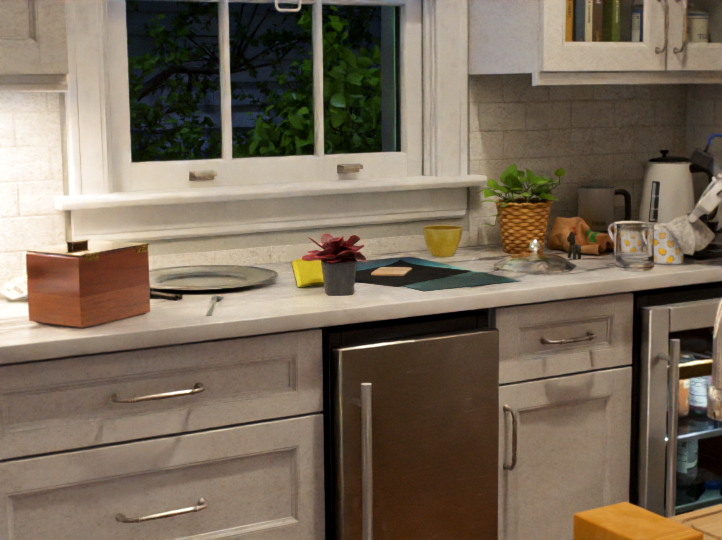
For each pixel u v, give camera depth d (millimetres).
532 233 3139
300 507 2463
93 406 2238
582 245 3196
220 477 2379
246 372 2378
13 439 2167
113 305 2306
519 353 2688
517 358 2680
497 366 2606
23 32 2383
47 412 2198
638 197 3592
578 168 3473
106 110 2800
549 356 2722
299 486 2457
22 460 2180
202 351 2320
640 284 2784
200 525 2371
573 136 3451
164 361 2285
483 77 3282
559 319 2723
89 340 2180
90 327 2260
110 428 2251
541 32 2972
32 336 2184
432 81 3217
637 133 3561
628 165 3560
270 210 3018
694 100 3612
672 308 2827
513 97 3337
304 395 2437
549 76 3016
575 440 2798
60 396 2206
